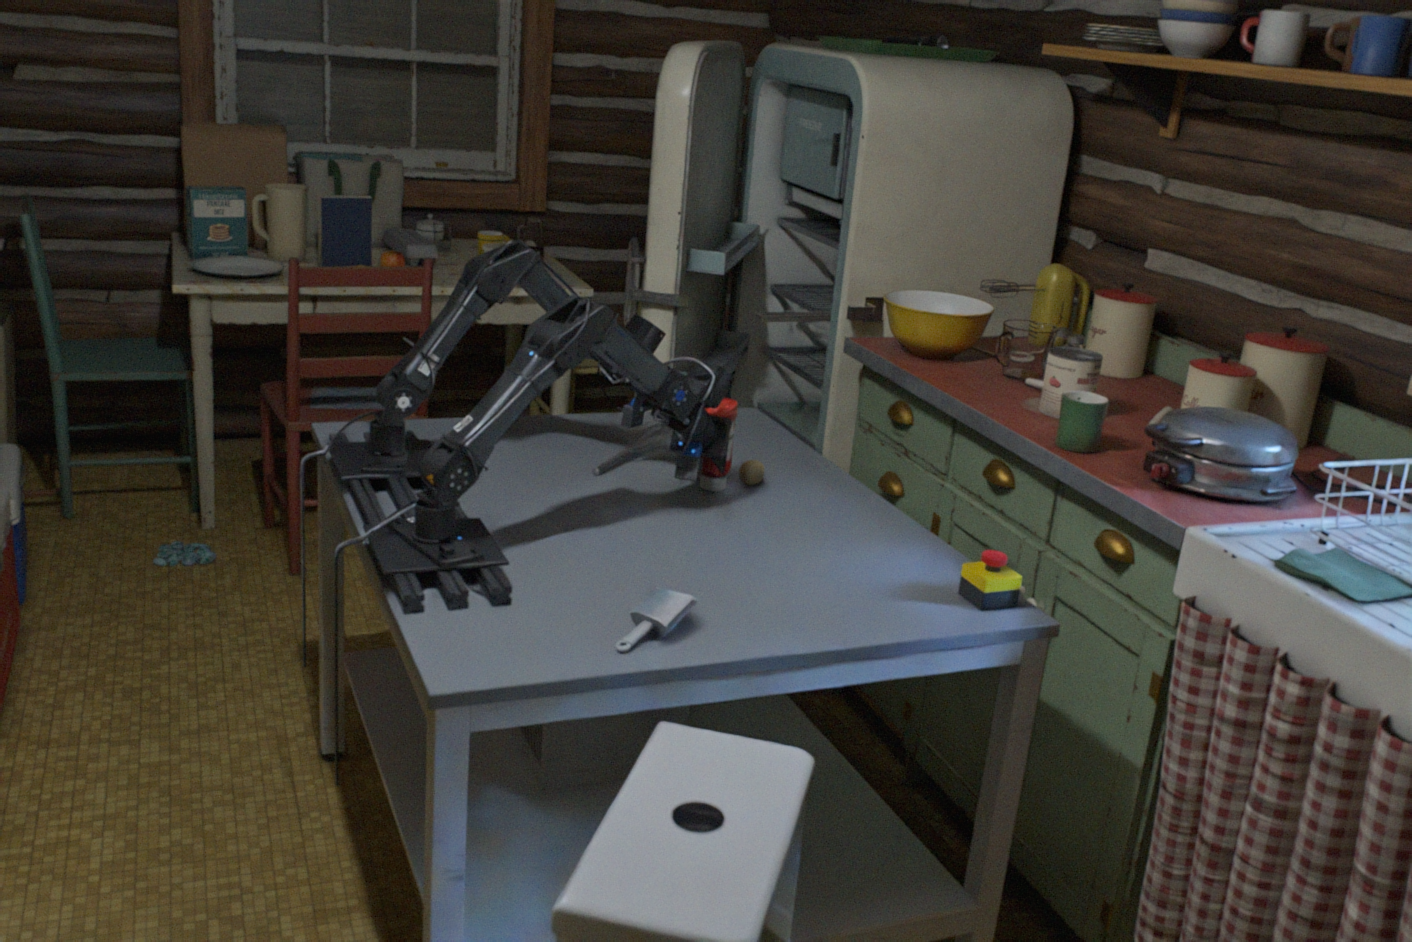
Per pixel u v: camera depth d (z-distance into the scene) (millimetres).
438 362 2418
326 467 2542
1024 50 3517
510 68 4732
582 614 1992
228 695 3155
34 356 4522
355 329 3621
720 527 2370
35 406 4579
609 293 5143
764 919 1263
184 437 4463
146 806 2717
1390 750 1683
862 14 4332
